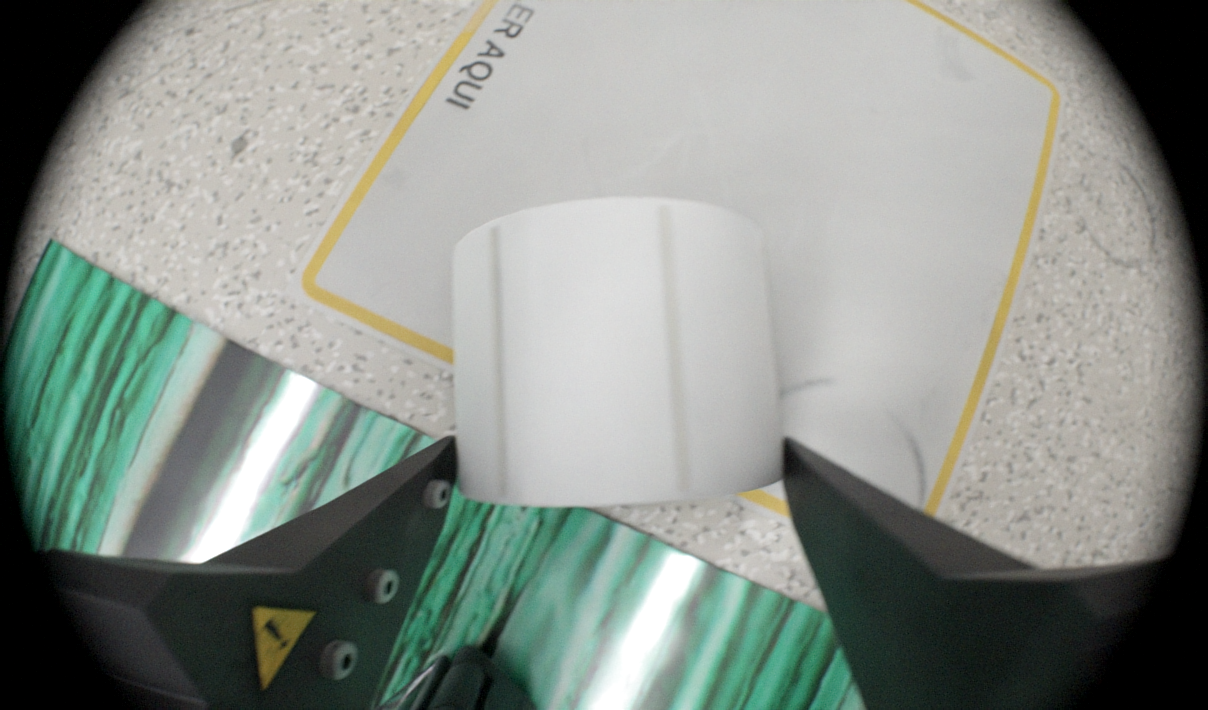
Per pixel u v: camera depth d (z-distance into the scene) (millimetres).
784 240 182
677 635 163
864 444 175
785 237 182
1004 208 190
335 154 175
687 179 182
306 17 180
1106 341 188
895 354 180
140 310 163
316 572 74
